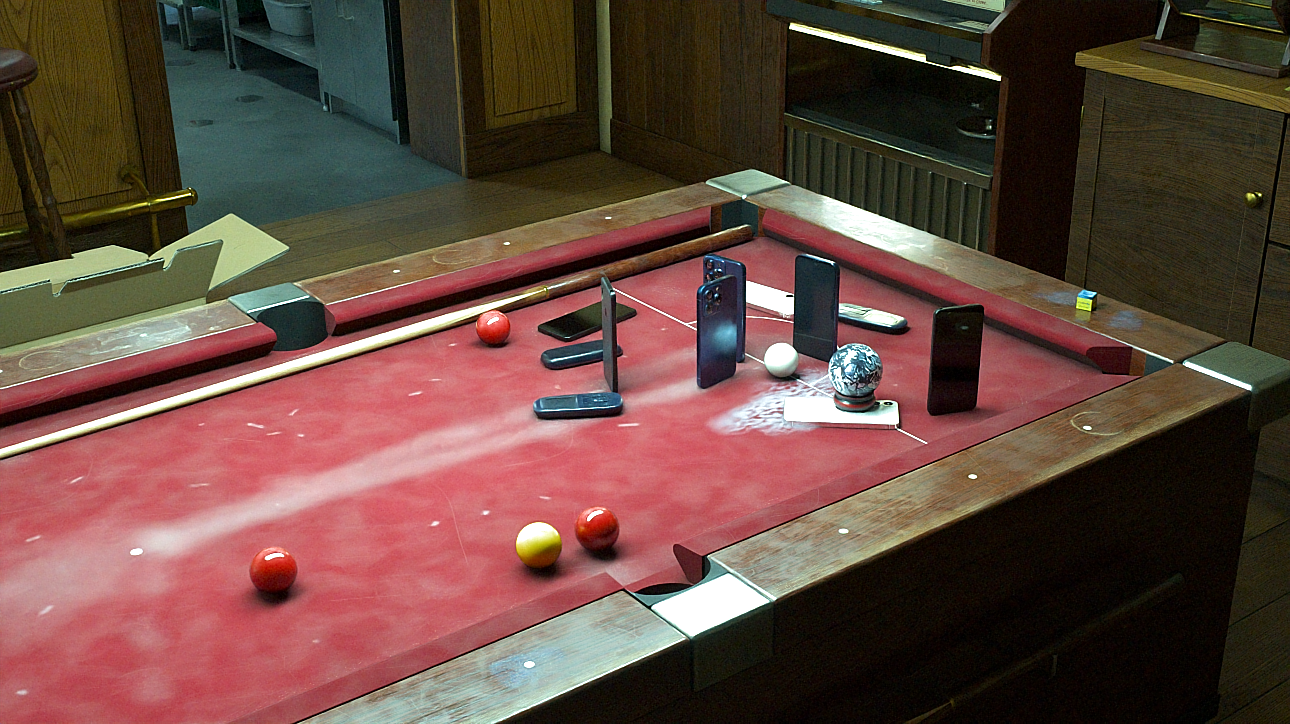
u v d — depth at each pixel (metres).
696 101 5.388
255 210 5.355
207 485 1.890
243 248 3.447
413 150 5.923
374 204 5.392
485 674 1.458
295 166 5.814
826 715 1.723
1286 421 3.248
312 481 1.895
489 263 2.452
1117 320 2.200
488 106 5.609
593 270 2.461
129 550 1.755
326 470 1.920
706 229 2.655
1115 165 3.439
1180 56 3.346
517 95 5.651
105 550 1.756
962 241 3.789
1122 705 2.111
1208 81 3.171
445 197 5.450
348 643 1.582
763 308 2.356
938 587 1.770
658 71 5.519
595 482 1.881
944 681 1.838
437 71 5.613
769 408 2.058
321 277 2.404
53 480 1.908
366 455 1.955
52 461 1.954
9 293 2.901
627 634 1.514
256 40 6.908
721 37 5.190
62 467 1.939
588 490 1.863
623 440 1.981
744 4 5.050
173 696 1.505
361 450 1.967
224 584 1.687
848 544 1.660
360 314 2.293
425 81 5.705
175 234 5.043
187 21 7.508
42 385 2.065
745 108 5.182
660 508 1.821
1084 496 1.833
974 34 3.490
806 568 1.618
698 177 5.471
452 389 2.127
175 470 1.927
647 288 2.455
